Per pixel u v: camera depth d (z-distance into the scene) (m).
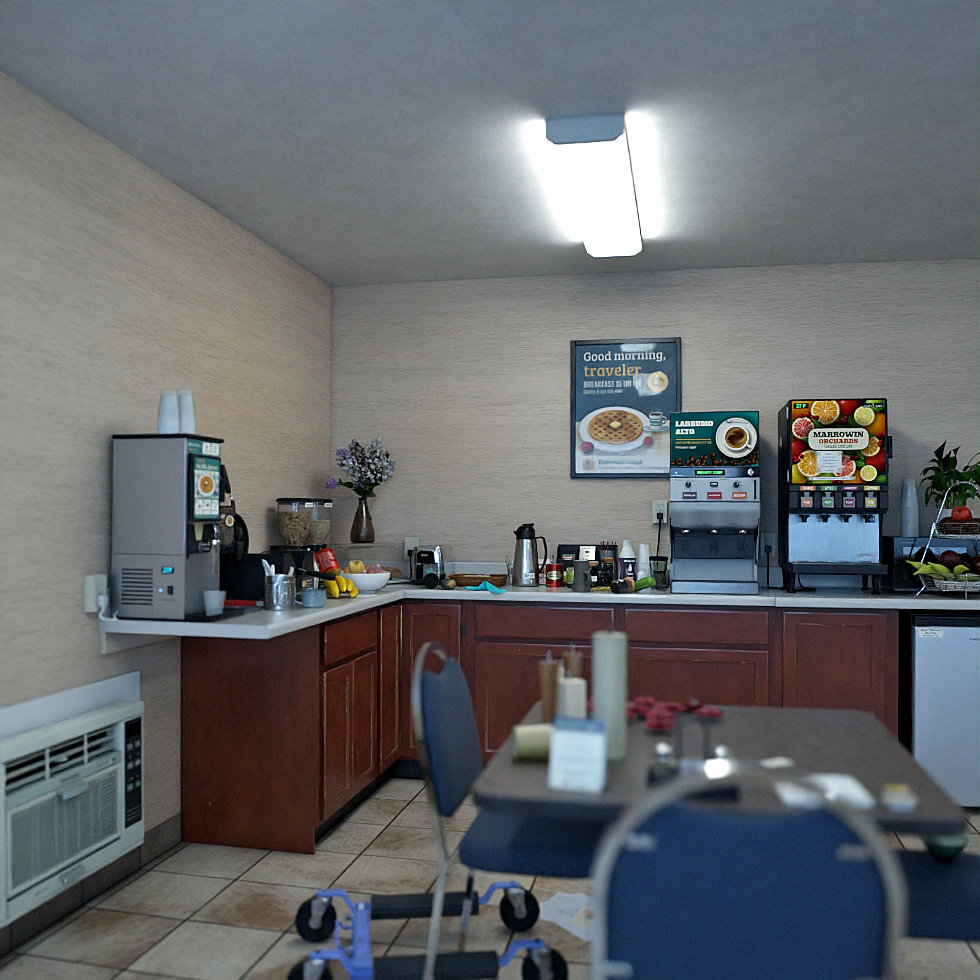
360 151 3.167
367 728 3.891
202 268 3.681
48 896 2.594
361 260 4.553
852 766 1.860
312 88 2.685
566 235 4.130
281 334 4.425
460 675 2.525
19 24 2.291
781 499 4.368
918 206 3.665
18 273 2.633
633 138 3.044
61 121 2.809
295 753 3.410
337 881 3.138
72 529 2.883
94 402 2.994
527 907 2.769
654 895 1.301
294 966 2.305
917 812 1.562
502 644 4.239
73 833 2.733
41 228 2.728
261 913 2.870
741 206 3.710
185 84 2.650
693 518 4.167
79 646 2.913
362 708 3.831
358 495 5.016
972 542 4.071
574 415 4.764
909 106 2.756
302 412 4.675
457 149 3.149
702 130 2.971
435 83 2.656
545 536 4.800
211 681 3.487
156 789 3.340
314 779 3.387
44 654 2.747
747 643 4.015
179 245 3.507
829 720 2.285
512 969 2.524
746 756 1.947
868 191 3.507
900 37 2.348
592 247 4.034
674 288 4.696
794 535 4.186
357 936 2.369
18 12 2.234
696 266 4.628
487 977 2.337
